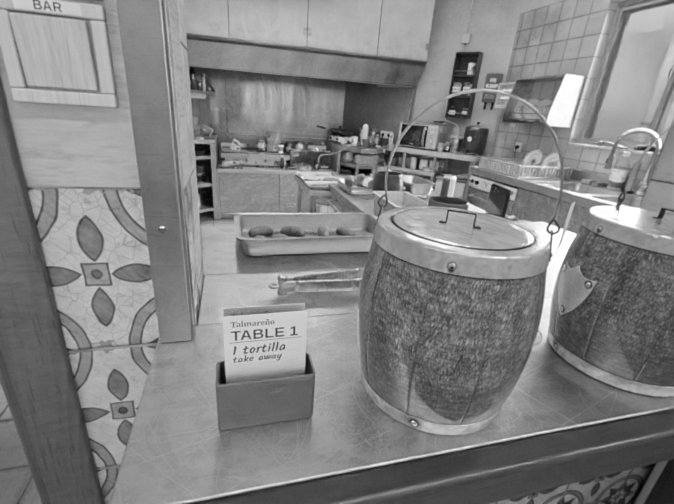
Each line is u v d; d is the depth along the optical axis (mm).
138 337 453
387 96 4465
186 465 286
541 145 3247
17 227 364
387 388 330
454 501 297
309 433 322
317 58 3685
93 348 444
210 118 4538
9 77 321
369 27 3680
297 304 316
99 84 345
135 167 381
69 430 464
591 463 330
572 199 2278
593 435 341
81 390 461
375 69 3886
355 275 607
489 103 3786
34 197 368
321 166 4617
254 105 4604
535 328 301
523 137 3445
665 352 367
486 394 303
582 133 2948
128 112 361
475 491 300
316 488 275
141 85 325
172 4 362
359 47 3726
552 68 3110
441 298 276
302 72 3768
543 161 3039
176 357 405
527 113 3074
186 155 431
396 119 4467
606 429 349
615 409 376
